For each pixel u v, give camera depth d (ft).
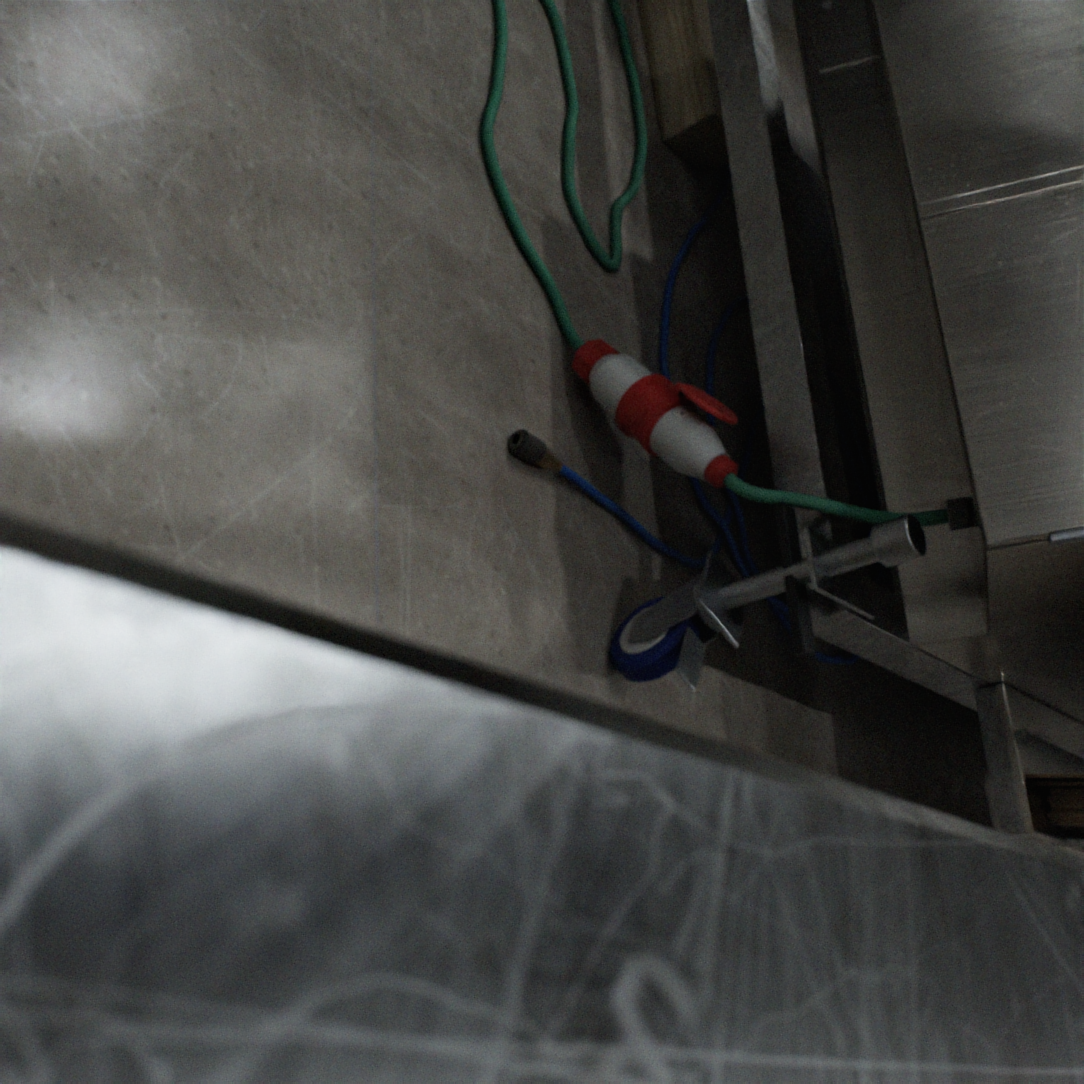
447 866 0.241
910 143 4.848
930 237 4.699
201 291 3.948
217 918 0.199
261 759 0.215
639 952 0.277
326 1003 0.210
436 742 0.248
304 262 4.348
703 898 0.301
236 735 0.213
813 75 6.177
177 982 0.191
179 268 3.907
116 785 0.193
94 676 0.196
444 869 0.240
